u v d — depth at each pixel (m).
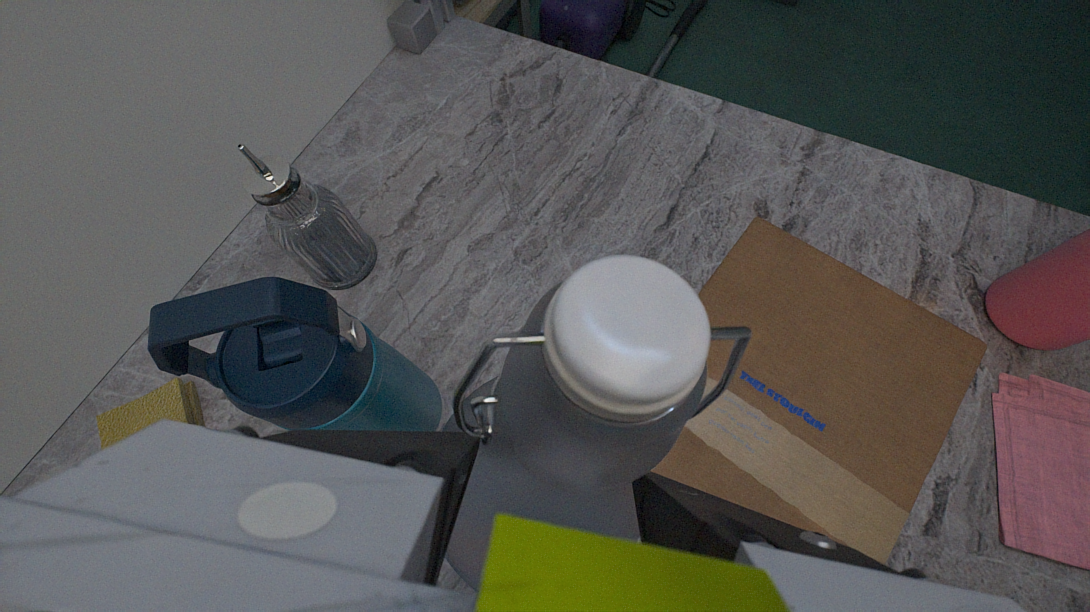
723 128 0.503
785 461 0.365
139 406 0.395
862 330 0.405
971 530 0.345
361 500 0.061
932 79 1.632
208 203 0.444
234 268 0.462
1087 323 0.343
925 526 0.347
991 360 0.393
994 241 0.436
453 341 0.421
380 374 0.262
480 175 0.493
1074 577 0.330
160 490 0.055
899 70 1.655
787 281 0.426
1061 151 1.490
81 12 0.311
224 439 0.067
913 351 0.396
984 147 1.509
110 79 0.340
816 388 0.386
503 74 0.550
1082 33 1.685
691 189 0.474
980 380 0.387
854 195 0.463
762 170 0.480
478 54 0.565
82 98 0.330
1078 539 0.334
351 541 0.054
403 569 0.052
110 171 0.363
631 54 1.747
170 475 0.058
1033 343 0.384
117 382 0.421
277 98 0.464
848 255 0.437
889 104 1.597
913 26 1.737
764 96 1.636
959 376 0.386
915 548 0.342
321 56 0.489
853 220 0.452
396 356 0.299
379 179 0.497
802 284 0.424
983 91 1.600
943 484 0.358
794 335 0.405
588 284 0.065
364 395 0.250
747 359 0.399
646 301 0.065
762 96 1.637
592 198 0.476
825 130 1.566
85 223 0.362
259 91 0.444
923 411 0.376
